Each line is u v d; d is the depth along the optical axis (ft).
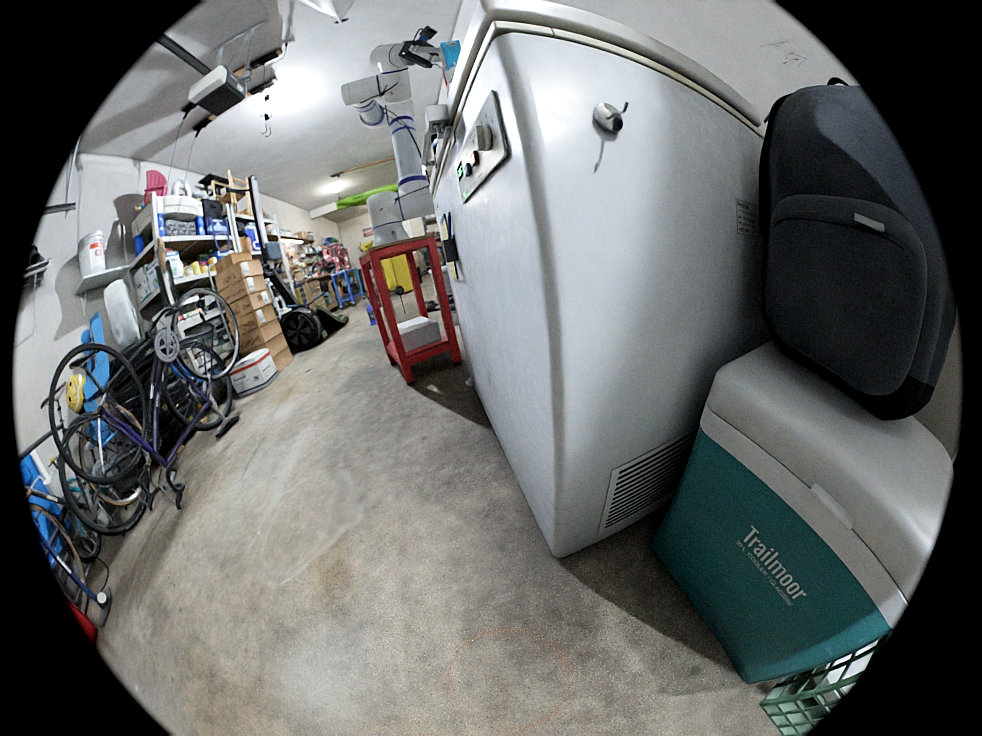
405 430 3.272
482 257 1.314
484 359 2.190
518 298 0.972
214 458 3.205
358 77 4.750
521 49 0.356
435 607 1.368
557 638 1.078
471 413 3.373
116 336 1.941
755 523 0.631
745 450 0.701
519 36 0.327
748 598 0.573
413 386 4.333
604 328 0.808
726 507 0.804
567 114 0.484
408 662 1.006
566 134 0.514
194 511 2.044
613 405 0.969
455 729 0.601
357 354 6.626
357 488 2.464
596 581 1.357
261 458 3.097
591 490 1.193
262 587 1.358
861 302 0.230
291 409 4.417
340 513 2.175
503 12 0.265
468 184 1.087
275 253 7.426
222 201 6.055
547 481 1.249
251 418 4.408
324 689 0.723
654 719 0.424
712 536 0.882
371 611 1.329
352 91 1.589
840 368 0.369
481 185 0.954
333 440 3.297
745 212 0.735
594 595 1.274
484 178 0.863
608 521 1.416
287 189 12.039
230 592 1.209
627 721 0.478
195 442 3.852
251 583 1.364
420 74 5.658
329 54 2.980
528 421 1.324
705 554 0.921
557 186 0.583
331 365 6.293
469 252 1.595
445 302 4.215
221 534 1.799
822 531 0.307
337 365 6.177
